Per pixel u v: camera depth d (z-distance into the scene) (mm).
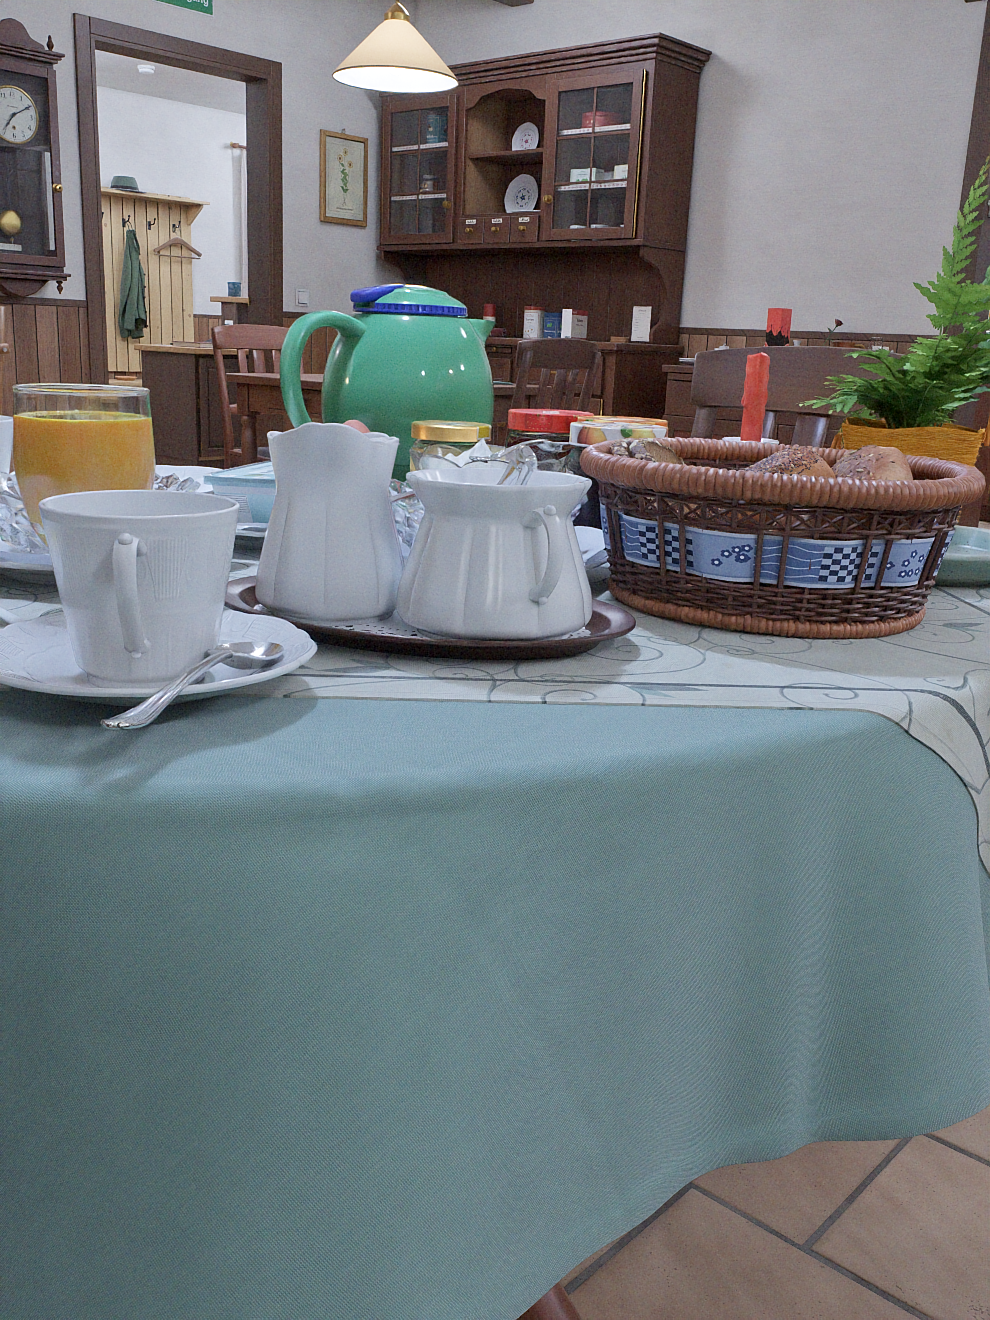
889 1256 1250
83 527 463
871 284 4807
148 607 477
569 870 448
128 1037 402
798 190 4945
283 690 525
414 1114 405
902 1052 548
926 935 544
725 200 5173
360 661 576
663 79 4969
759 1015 521
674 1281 1205
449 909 420
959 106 4471
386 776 432
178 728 473
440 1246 409
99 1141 401
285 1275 386
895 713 541
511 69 5363
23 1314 407
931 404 945
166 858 407
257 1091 392
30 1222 409
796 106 4891
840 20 4713
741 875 498
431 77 3971
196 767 432
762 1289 1199
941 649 649
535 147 5728
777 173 4994
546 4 5618
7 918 410
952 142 4509
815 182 4891
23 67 4630
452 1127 413
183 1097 395
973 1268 1239
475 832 432
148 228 9305
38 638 533
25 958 410
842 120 4774
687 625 679
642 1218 498
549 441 942
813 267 4958
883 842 532
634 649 621
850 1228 1288
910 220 4662
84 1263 398
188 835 409
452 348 1136
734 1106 530
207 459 7565
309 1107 393
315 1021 397
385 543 624
